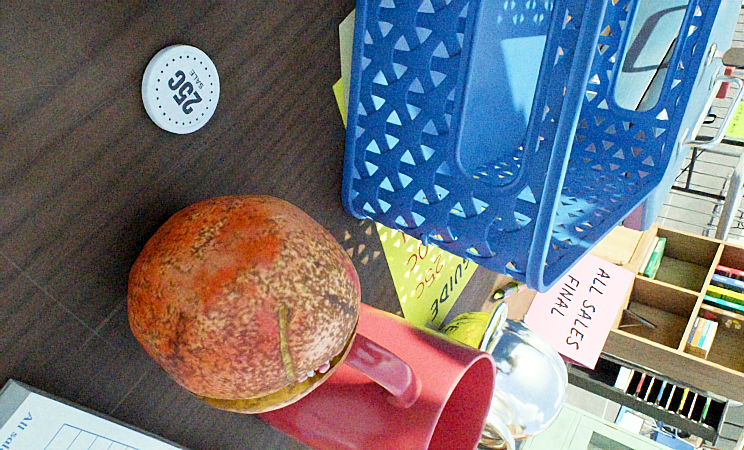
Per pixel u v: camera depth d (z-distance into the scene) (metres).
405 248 0.434
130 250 0.243
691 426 3.140
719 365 3.263
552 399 0.466
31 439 0.221
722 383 3.343
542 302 0.752
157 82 0.227
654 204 0.694
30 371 0.225
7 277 0.208
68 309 0.229
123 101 0.222
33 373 0.226
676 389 3.258
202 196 0.264
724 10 0.664
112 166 0.226
